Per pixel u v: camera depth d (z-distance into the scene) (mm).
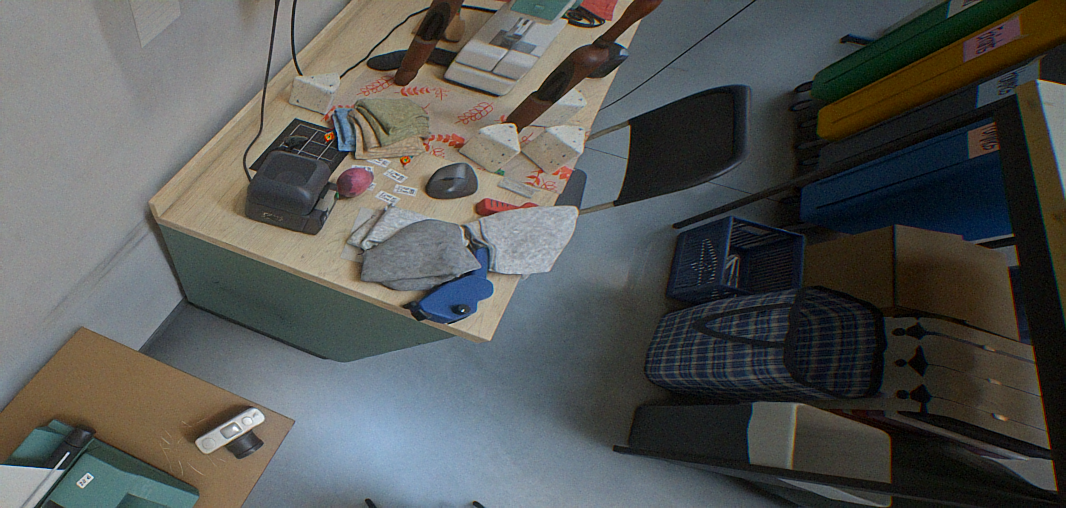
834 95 1711
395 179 717
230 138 734
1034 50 1214
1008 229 1232
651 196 816
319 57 862
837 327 1101
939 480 862
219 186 710
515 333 1377
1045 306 685
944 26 1421
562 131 676
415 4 945
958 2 1431
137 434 587
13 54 323
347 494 1164
